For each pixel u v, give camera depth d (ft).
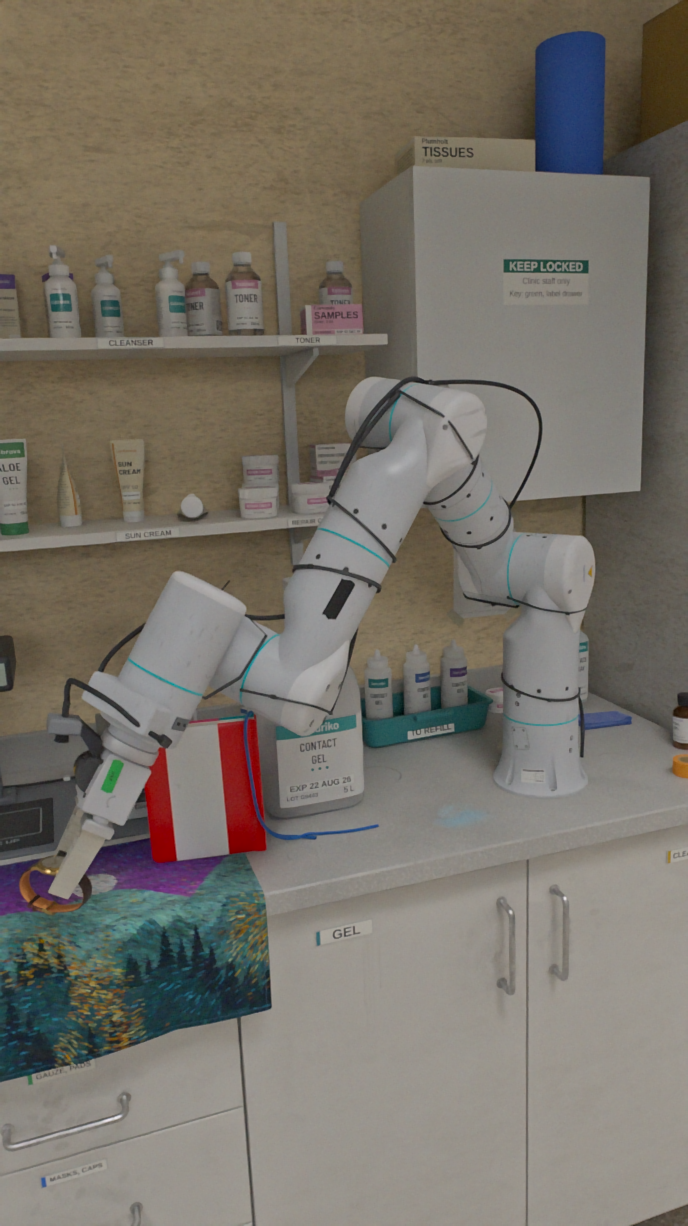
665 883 4.723
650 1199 5.144
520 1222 4.848
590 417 5.292
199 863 4.159
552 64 5.146
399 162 5.213
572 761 4.764
